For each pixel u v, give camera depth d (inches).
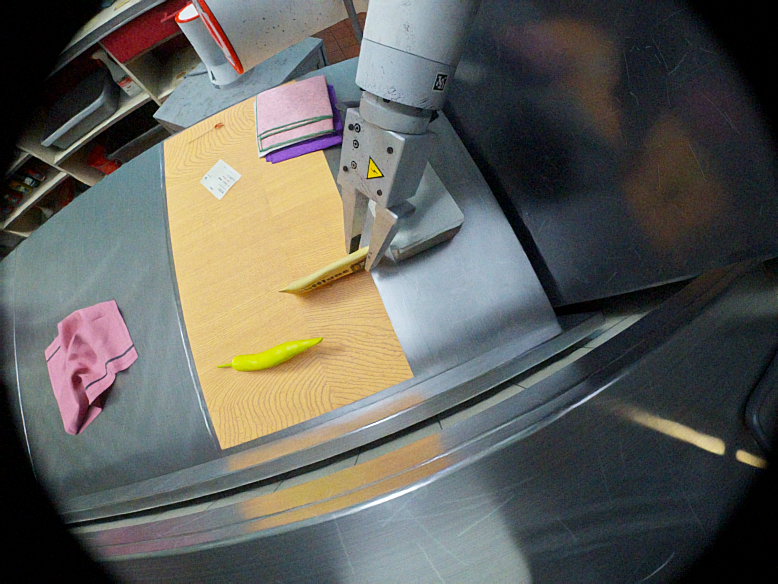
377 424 10.30
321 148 17.19
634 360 3.90
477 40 11.56
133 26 27.63
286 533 3.36
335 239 15.98
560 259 13.47
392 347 14.69
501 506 3.44
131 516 10.49
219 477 9.77
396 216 9.98
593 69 7.08
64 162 40.98
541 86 9.57
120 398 14.01
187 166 17.39
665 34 4.52
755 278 4.10
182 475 11.62
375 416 11.10
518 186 14.47
